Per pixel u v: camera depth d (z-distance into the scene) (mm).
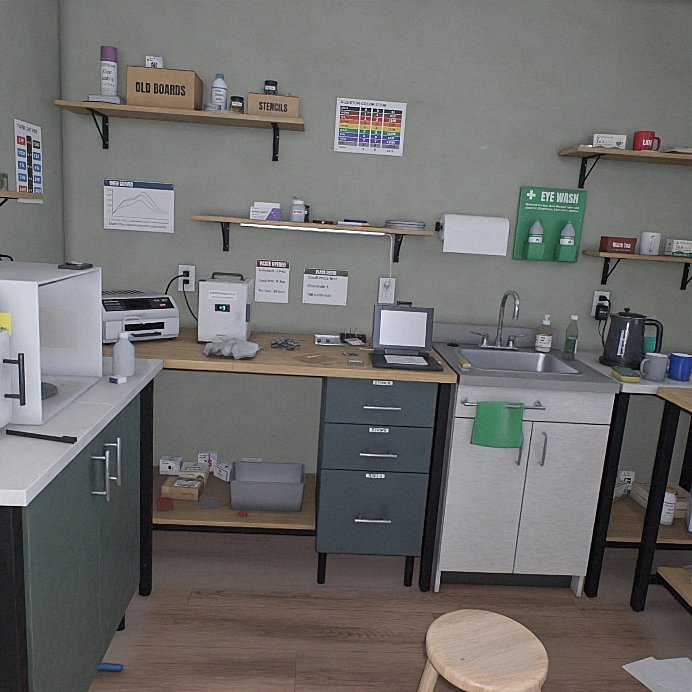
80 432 1445
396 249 2797
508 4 2617
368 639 2170
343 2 2586
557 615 2380
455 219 2668
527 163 2753
